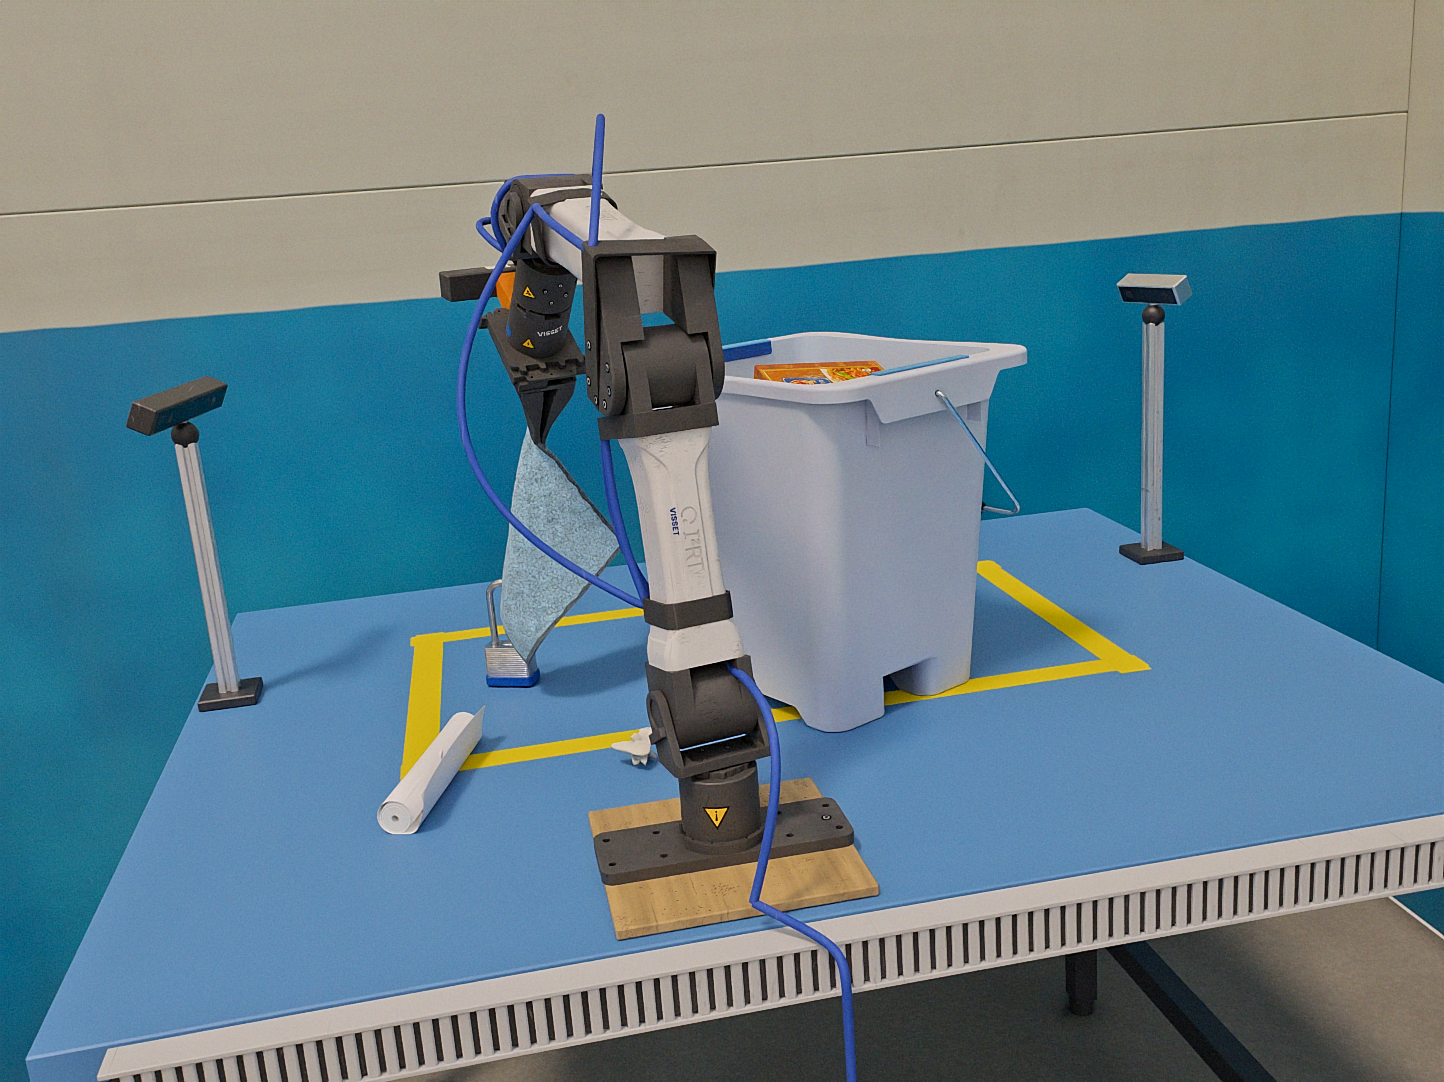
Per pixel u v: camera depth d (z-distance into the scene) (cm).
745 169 202.5
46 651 200.3
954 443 132.4
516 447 206.0
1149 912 102.1
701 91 198.7
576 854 111.7
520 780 126.1
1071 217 213.8
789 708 138.1
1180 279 166.1
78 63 182.8
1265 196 219.1
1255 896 103.8
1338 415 231.0
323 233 193.6
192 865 114.8
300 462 200.6
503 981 95.3
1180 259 218.9
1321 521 235.3
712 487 135.7
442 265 197.7
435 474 204.7
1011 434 220.7
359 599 185.7
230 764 134.6
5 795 204.2
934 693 138.5
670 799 117.9
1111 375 221.5
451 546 207.8
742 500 132.3
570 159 197.5
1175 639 149.3
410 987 95.0
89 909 210.8
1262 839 106.4
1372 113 219.2
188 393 143.5
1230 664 141.3
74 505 196.1
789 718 135.6
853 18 200.3
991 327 215.7
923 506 131.5
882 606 130.8
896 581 131.3
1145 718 129.7
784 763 125.6
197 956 100.9
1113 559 179.1
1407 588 233.8
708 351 104.1
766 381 124.8
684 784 106.0
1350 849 104.7
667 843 108.2
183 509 199.1
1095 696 135.6
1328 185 220.6
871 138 205.0
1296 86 215.6
